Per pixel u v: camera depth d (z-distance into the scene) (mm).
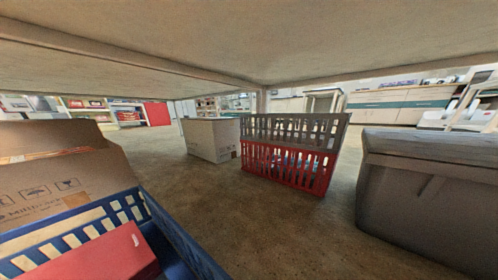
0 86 742
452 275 253
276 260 282
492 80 1110
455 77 2160
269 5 197
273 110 3875
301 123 433
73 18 219
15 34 222
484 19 233
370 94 2479
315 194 486
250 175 660
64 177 413
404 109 2293
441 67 425
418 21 236
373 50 349
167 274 253
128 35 269
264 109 862
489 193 196
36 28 234
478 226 216
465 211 218
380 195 283
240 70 505
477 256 232
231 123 808
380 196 284
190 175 667
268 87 805
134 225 301
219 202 466
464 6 203
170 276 249
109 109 2252
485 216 207
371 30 261
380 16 222
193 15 215
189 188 553
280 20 229
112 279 204
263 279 251
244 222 380
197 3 192
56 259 233
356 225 358
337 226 364
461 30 265
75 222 387
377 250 300
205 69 488
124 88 846
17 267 225
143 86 789
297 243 318
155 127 2861
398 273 258
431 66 436
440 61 423
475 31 269
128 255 238
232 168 744
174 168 753
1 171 332
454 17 227
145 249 248
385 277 252
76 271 215
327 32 266
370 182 293
